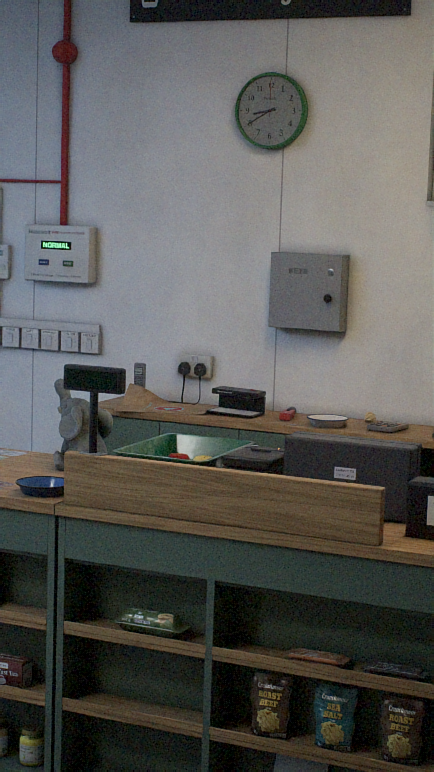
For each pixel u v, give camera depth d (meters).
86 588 3.879
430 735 3.520
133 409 5.495
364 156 5.336
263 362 5.600
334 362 5.475
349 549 3.394
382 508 3.372
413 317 5.324
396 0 5.204
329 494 3.413
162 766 3.854
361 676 3.429
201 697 3.780
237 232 5.587
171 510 3.598
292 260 5.403
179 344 5.747
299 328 5.422
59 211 5.914
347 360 5.452
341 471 3.679
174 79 5.629
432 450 5.280
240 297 5.612
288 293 5.425
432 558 3.309
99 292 5.876
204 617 3.750
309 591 3.463
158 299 5.765
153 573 3.661
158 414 5.428
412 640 3.512
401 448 3.606
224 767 3.739
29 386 6.069
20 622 3.832
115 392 3.631
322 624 3.610
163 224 5.719
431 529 3.460
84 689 3.918
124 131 5.747
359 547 3.382
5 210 6.024
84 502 3.704
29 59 5.895
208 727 3.622
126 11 5.685
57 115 5.868
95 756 3.942
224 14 5.493
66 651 3.802
